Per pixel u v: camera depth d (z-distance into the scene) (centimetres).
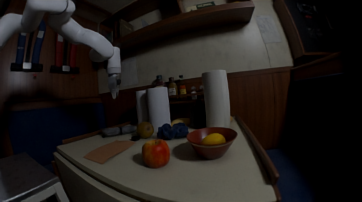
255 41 56.2
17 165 20.3
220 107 45.4
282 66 46.3
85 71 122.2
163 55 93.2
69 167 32.5
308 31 20.1
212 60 74.4
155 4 86.4
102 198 23.1
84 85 120.1
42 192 15.7
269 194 8.5
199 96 80.5
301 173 15.6
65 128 89.6
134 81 108.2
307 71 24.9
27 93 68.9
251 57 59.4
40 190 15.4
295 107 37.1
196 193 16.7
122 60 115.2
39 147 66.2
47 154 70.4
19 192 10.7
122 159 35.3
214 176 20.2
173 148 40.0
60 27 35.2
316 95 17.3
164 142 30.6
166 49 91.6
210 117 48.7
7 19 15.2
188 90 84.5
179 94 79.8
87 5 97.2
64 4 28.3
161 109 64.0
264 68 54.8
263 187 10.8
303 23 21.6
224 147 24.3
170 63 90.6
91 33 42.1
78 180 29.5
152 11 95.9
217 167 23.1
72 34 39.3
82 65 119.1
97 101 128.2
